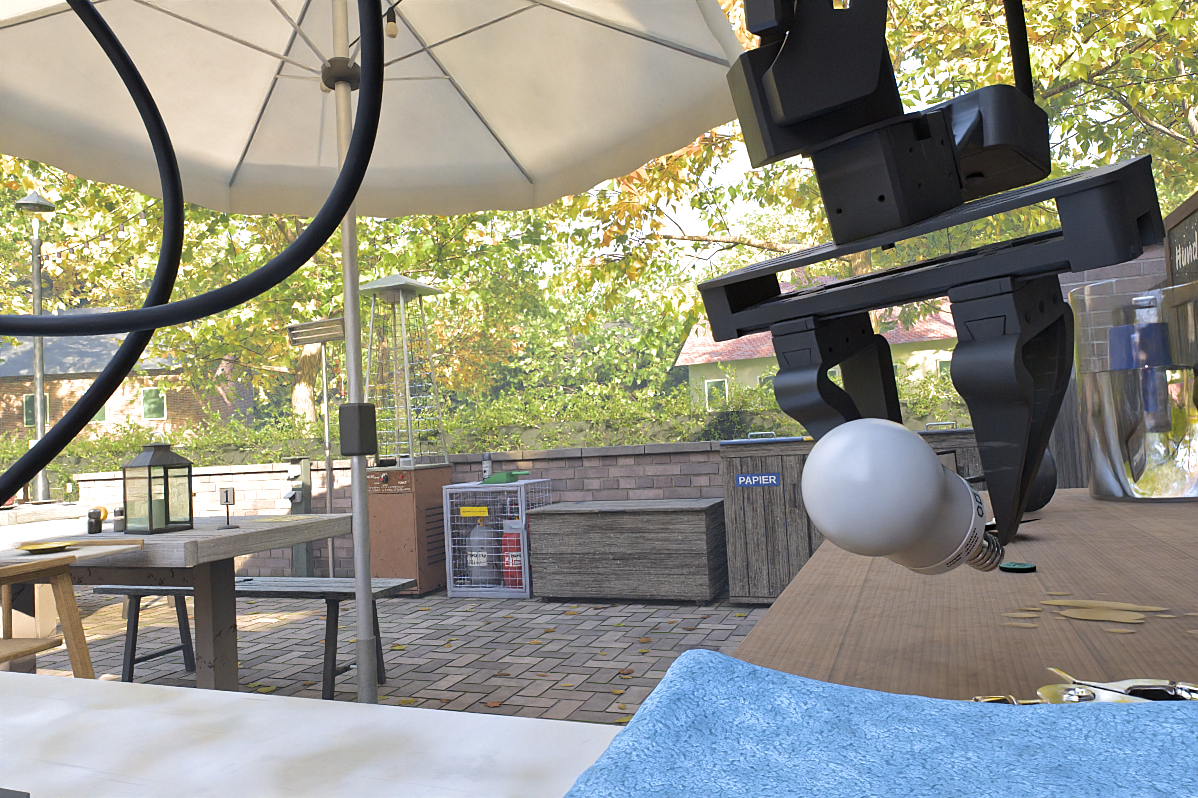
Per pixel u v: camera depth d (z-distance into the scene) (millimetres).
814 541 4347
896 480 244
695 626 4133
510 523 5145
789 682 179
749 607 4498
